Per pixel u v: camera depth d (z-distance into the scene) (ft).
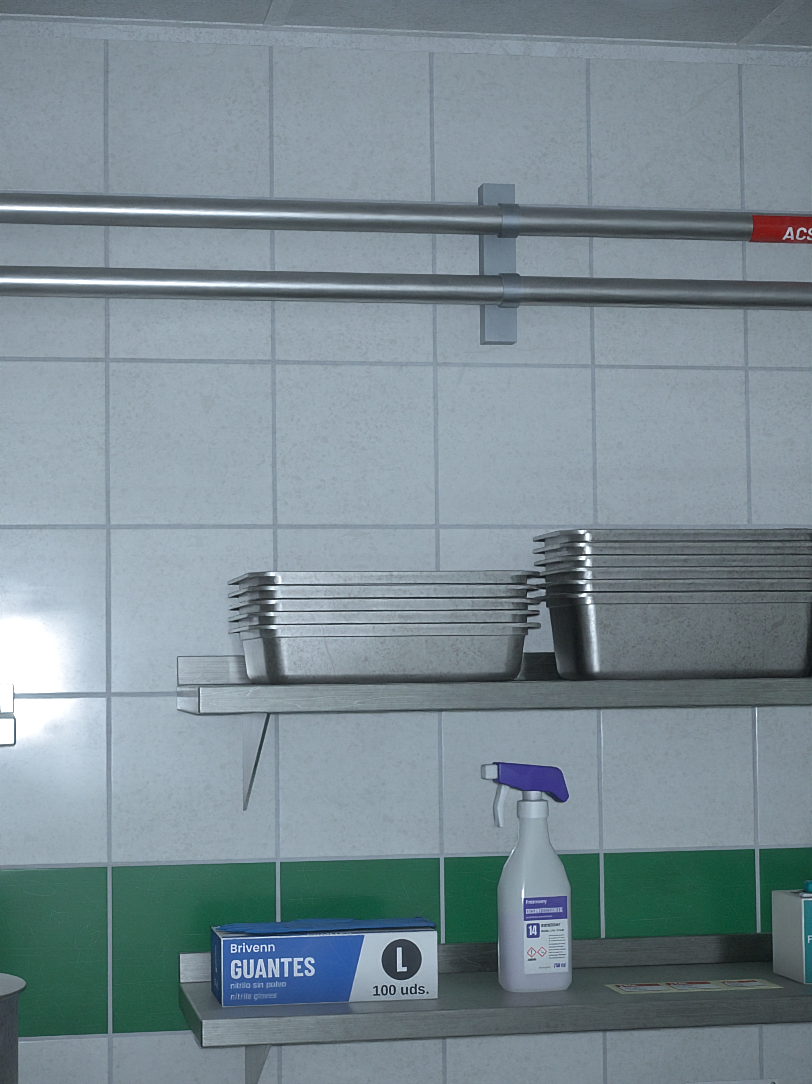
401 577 8.065
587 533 8.354
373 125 9.084
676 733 9.161
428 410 9.055
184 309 8.901
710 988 8.352
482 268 9.064
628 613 8.375
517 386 9.128
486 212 8.838
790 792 9.234
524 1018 7.968
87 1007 8.671
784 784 9.231
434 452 9.049
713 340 9.291
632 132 9.281
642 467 9.203
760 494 9.287
